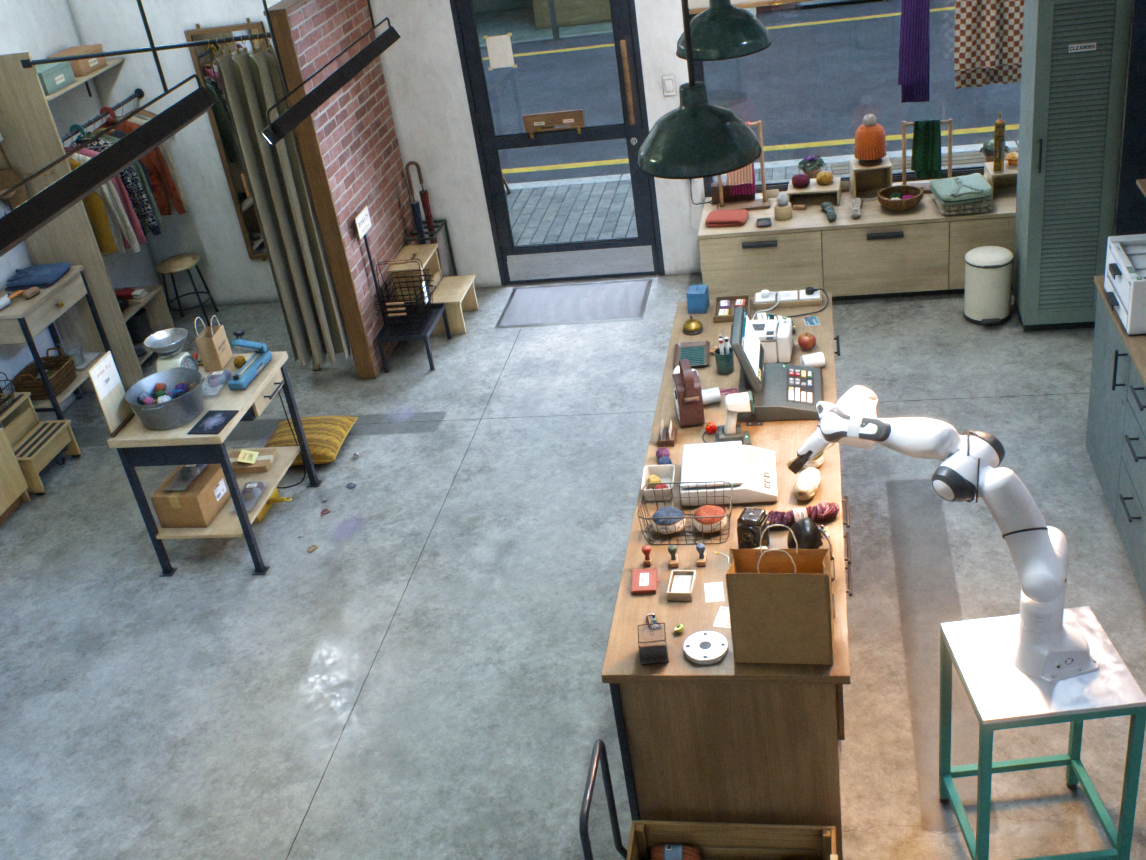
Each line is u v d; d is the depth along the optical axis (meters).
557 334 7.359
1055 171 6.054
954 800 3.739
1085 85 5.827
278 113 6.474
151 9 7.568
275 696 4.828
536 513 5.697
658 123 3.128
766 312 5.132
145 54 7.724
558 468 6.017
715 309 5.161
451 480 6.064
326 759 4.479
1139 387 4.337
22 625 5.505
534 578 5.259
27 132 6.760
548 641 4.880
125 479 6.557
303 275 6.932
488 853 3.991
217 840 4.211
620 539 5.419
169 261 8.189
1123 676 3.289
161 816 4.348
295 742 4.581
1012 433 5.707
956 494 3.161
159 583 5.641
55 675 5.150
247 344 5.633
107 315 7.290
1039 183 6.089
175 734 4.717
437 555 5.515
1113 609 4.571
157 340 5.635
